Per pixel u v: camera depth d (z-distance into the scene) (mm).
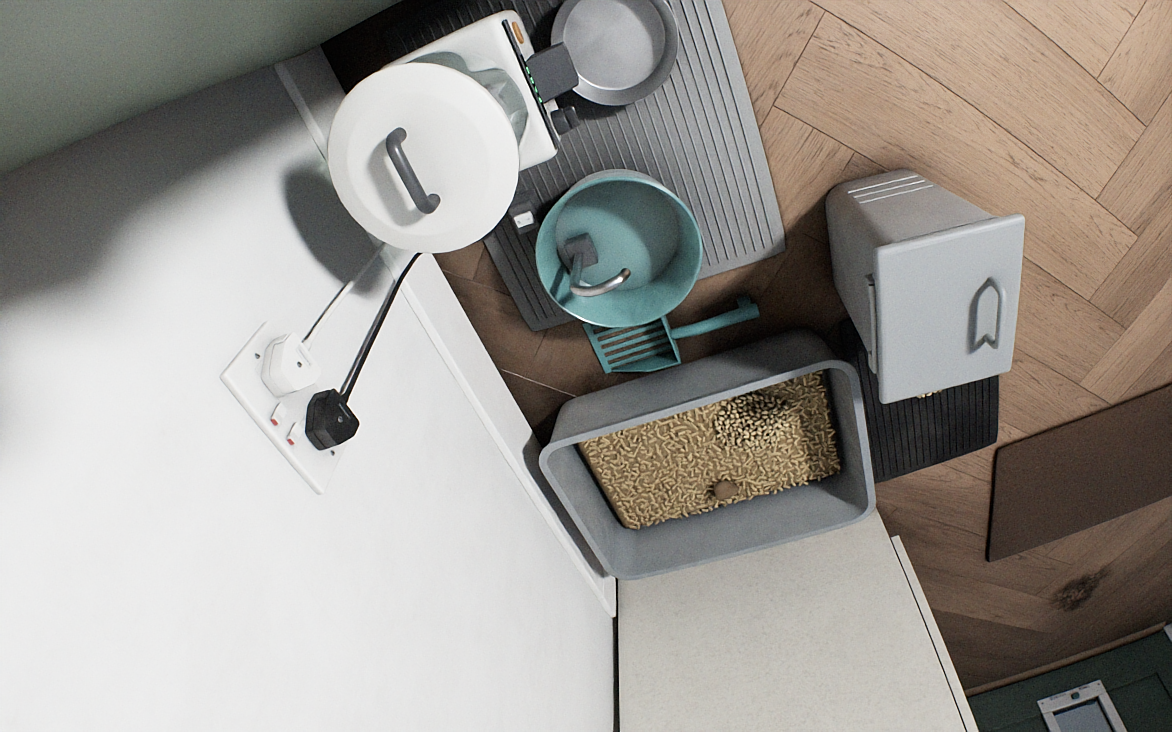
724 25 698
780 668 990
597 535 1074
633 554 1147
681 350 977
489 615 753
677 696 1021
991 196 803
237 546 418
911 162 785
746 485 1101
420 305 809
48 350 313
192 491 394
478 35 582
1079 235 826
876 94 737
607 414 949
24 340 299
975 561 1292
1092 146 745
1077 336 931
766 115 765
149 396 382
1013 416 1037
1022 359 963
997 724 1600
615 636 1212
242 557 419
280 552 458
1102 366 965
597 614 1150
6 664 233
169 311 419
